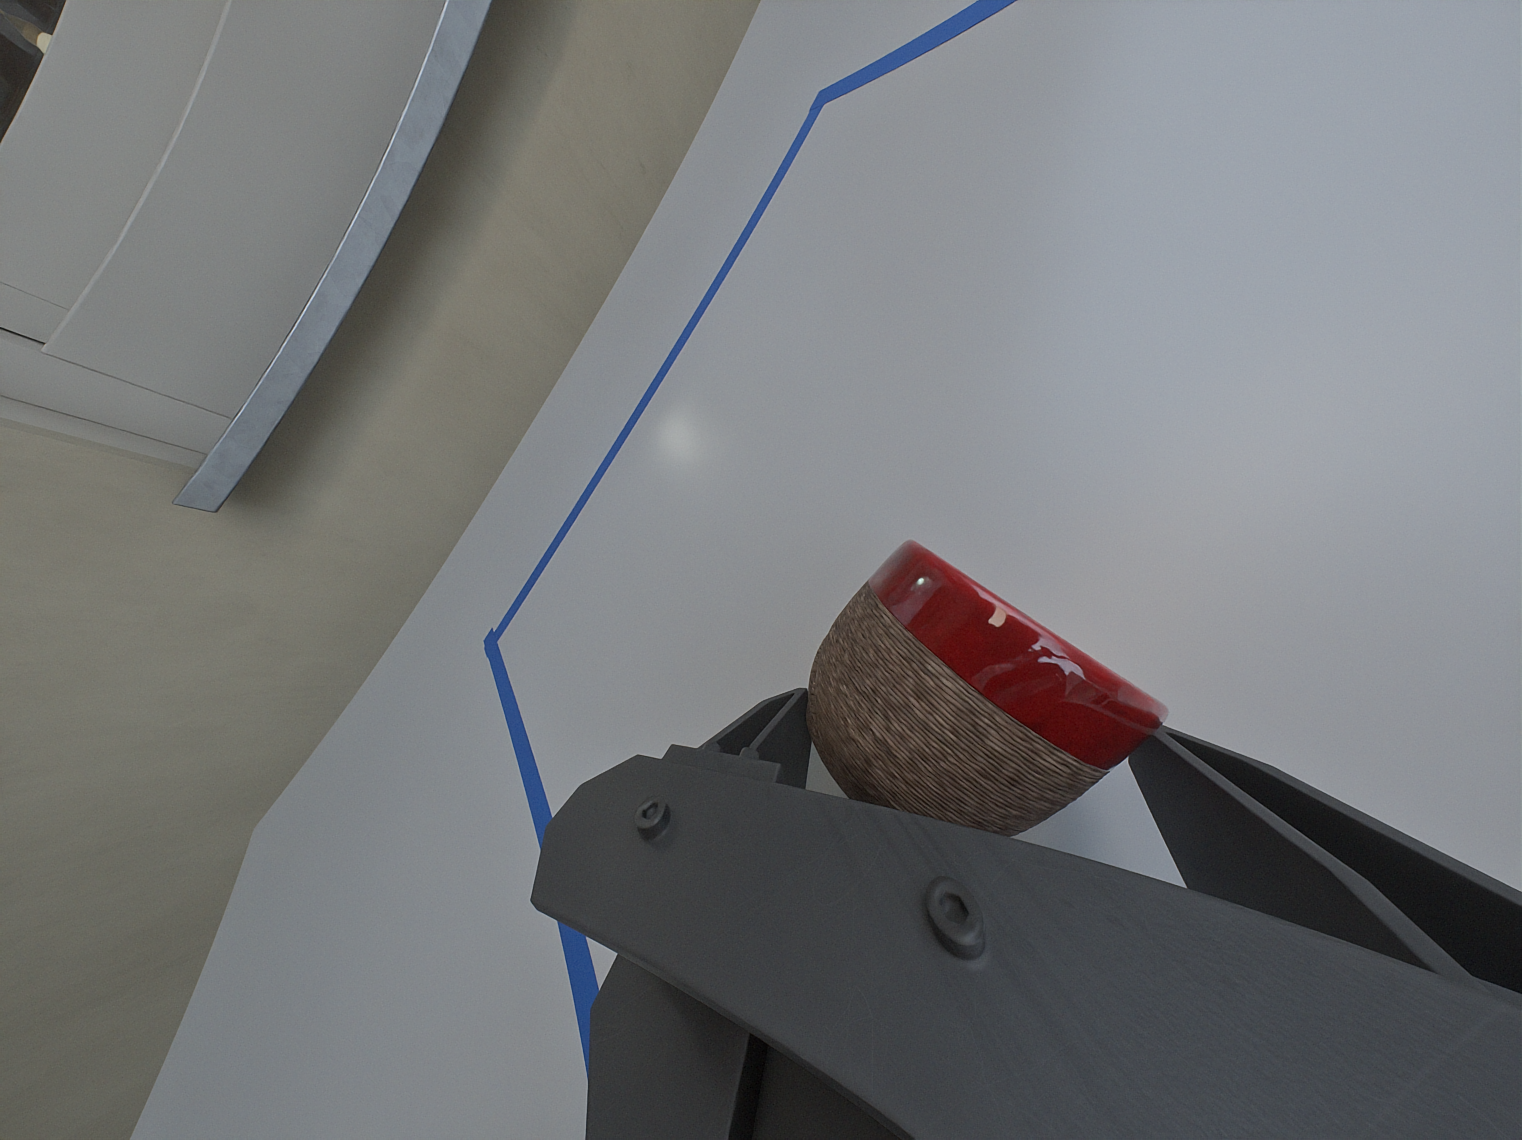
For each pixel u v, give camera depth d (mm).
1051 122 185
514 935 208
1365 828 61
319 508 470
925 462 164
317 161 420
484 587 385
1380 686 92
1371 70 131
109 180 391
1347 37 137
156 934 590
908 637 81
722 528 221
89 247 397
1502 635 89
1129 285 143
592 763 218
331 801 405
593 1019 60
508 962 204
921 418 172
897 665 81
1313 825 66
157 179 385
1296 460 108
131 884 546
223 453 391
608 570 273
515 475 441
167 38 385
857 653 90
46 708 438
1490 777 85
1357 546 99
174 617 449
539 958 194
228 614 469
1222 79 152
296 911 355
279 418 400
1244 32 154
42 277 393
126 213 398
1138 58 172
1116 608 115
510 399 538
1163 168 151
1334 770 91
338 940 302
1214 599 106
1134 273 144
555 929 194
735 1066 52
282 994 315
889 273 212
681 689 199
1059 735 68
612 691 228
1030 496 137
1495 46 121
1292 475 107
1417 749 88
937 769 75
